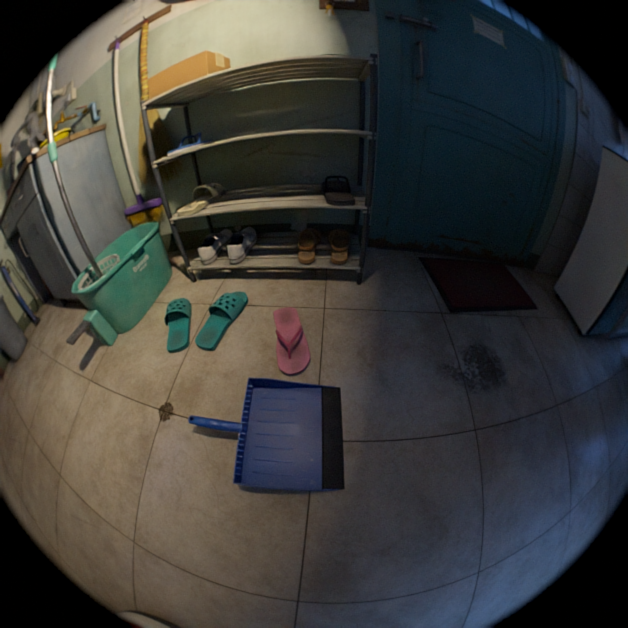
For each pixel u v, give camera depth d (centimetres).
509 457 32.6
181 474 35.7
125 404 46.1
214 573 19.2
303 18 26.8
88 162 48.4
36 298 77.3
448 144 58.5
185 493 32.6
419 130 57.4
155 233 72.1
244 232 79.8
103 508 22.4
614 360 35.9
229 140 45.2
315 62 31.4
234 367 56.5
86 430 37.2
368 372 54.6
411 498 32.1
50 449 26.4
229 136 64.2
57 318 72.3
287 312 68.0
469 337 60.0
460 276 80.4
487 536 19.8
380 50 35.5
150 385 51.3
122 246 74.9
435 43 27.2
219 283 82.1
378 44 33.7
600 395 30.2
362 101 50.9
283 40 34.9
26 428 25.2
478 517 24.5
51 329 66.2
